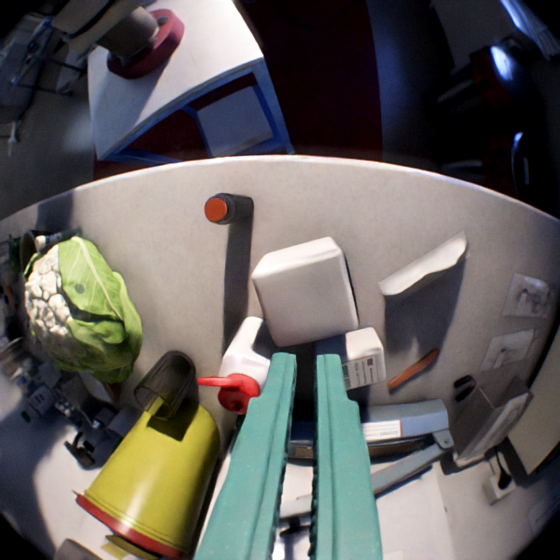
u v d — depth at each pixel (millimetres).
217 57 269
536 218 212
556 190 424
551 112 278
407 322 292
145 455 238
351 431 58
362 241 269
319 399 75
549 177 408
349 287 204
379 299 287
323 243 238
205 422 360
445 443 241
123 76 263
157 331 343
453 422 348
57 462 258
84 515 165
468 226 243
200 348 340
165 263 305
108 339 239
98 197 287
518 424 275
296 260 205
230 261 294
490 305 268
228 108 814
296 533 153
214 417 390
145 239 298
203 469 295
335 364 96
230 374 221
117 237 303
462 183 229
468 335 287
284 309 214
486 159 583
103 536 141
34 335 224
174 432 300
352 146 1093
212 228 284
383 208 254
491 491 201
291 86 1019
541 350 276
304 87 1014
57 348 190
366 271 279
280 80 1011
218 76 286
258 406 72
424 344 299
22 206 1444
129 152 416
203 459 306
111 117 311
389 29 778
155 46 225
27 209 314
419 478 246
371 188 249
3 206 1501
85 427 419
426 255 263
